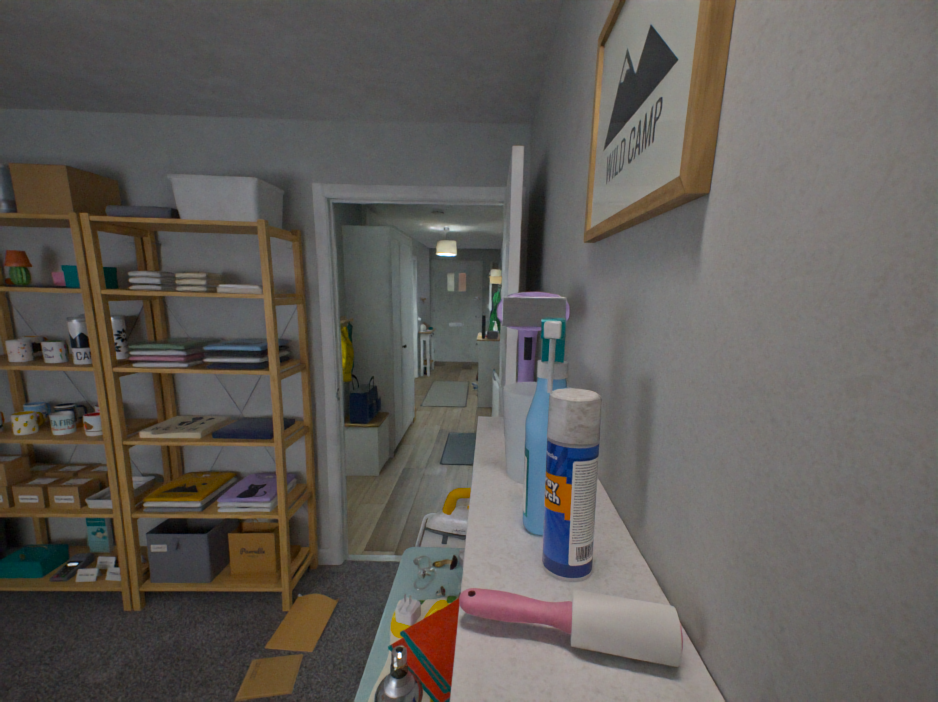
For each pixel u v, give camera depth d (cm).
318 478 261.0
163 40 158.5
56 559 248.5
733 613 34.0
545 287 149.7
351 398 381.6
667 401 46.1
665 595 46.3
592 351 79.4
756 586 31.2
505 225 216.0
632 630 36.7
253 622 225.8
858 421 23.0
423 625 98.2
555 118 137.3
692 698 34.9
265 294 203.4
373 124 225.3
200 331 247.3
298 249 232.1
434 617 100.3
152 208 205.0
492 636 40.0
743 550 32.6
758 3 33.0
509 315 81.6
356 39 152.2
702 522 38.6
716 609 36.4
